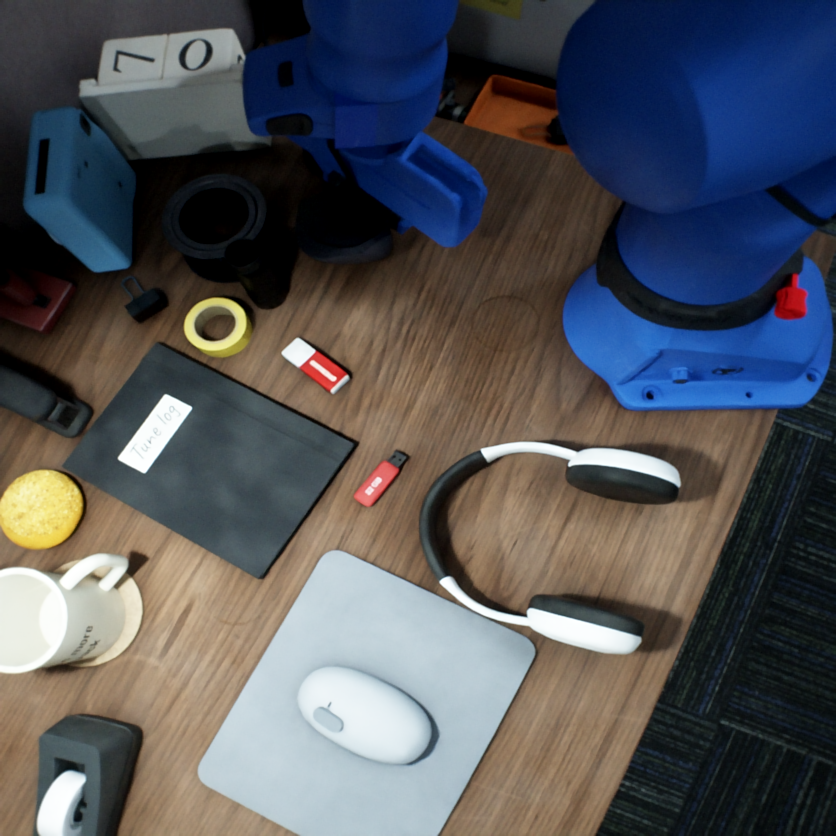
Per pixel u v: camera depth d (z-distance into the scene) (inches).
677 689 47.72
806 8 8.36
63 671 22.75
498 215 25.12
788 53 8.66
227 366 24.73
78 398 24.97
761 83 8.92
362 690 20.52
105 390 24.95
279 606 22.60
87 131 22.82
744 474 22.21
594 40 9.72
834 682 46.77
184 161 26.91
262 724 21.65
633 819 46.01
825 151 10.35
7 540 23.98
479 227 25.08
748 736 46.53
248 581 22.88
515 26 28.83
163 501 23.29
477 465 22.13
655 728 47.26
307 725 21.52
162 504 23.27
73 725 20.67
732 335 19.48
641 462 19.79
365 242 22.12
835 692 46.61
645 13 9.07
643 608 21.56
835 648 47.28
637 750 47.04
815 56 8.69
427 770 20.90
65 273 26.24
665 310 18.35
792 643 47.66
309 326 24.80
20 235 26.58
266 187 26.28
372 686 20.78
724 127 9.34
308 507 22.79
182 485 23.36
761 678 47.33
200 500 23.18
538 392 23.46
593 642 18.87
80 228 22.69
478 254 24.84
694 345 19.84
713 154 9.65
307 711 20.70
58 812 19.31
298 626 22.24
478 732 21.02
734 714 46.96
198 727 21.95
